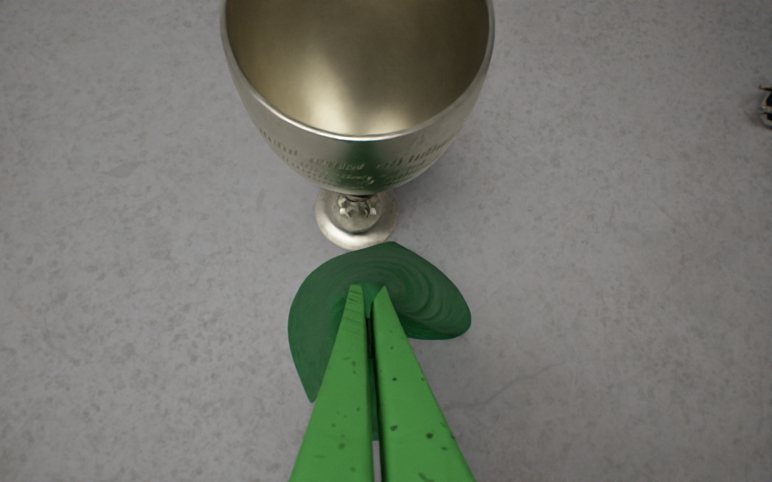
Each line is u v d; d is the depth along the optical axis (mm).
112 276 270
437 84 158
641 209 301
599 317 282
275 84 153
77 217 278
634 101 320
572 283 286
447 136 115
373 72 174
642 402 271
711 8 344
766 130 321
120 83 301
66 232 275
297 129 101
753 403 274
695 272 292
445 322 225
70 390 254
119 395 255
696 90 326
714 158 313
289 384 261
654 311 284
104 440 249
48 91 296
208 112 299
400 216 290
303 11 145
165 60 307
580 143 310
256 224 283
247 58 131
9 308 263
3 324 260
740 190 308
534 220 294
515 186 299
